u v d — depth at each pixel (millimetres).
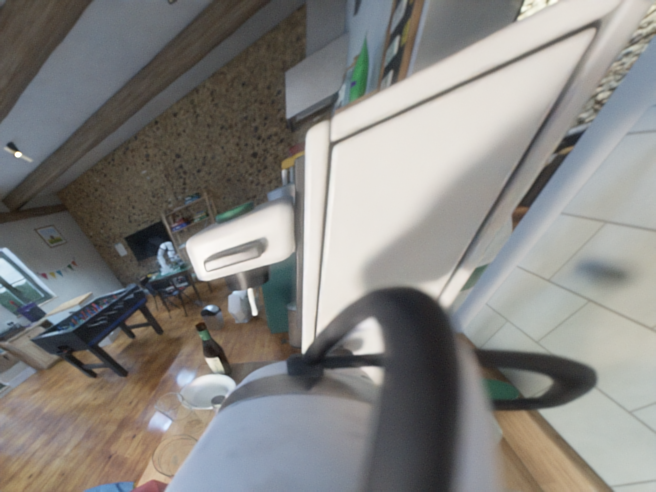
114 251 5055
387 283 185
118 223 4476
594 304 229
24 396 3258
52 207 4177
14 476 1901
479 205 134
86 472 1648
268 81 2592
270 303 1945
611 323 216
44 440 2173
